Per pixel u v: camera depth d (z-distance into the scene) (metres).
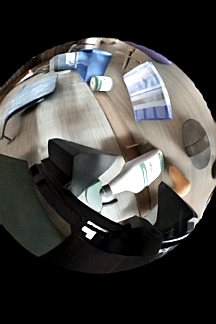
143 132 0.265
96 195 0.153
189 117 0.067
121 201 0.284
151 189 0.293
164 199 0.054
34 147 0.239
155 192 0.267
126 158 0.301
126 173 0.172
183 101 0.060
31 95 0.165
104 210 0.261
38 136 0.250
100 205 0.155
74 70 0.401
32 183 0.207
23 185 0.148
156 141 0.220
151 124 0.214
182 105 0.071
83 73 0.337
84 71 0.345
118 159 0.315
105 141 0.316
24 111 0.238
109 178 0.291
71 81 0.357
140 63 0.074
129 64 0.112
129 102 0.260
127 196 0.295
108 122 0.333
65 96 0.316
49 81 0.203
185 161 0.119
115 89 0.287
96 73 0.254
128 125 0.333
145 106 0.190
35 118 0.255
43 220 0.147
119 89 0.264
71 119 0.299
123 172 0.180
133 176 0.162
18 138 0.216
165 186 0.064
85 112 0.322
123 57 0.090
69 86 0.340
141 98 0.187
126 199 0.291
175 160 0.158
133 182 0.163
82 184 0.059
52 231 0.141
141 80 0.134
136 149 0.323
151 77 0.091
